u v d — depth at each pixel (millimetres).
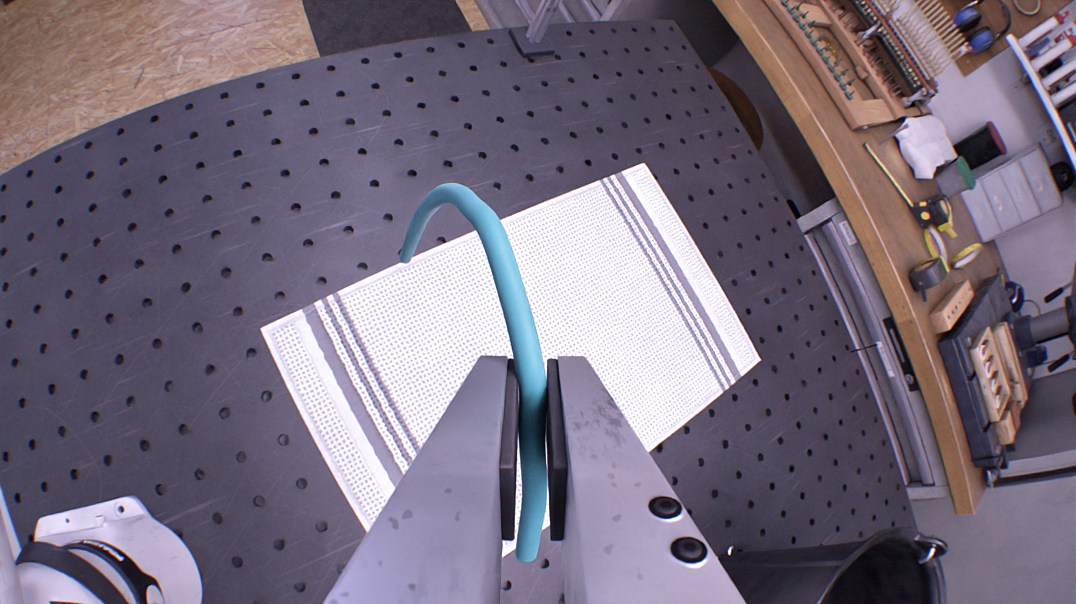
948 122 1130
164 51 1336
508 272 91
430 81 677
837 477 734
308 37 1536
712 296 733
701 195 789
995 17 837
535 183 685
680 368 678
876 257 846
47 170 452
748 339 736
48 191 448
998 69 915
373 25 1632
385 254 587
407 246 186
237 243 528
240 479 464
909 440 922
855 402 794
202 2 1430
